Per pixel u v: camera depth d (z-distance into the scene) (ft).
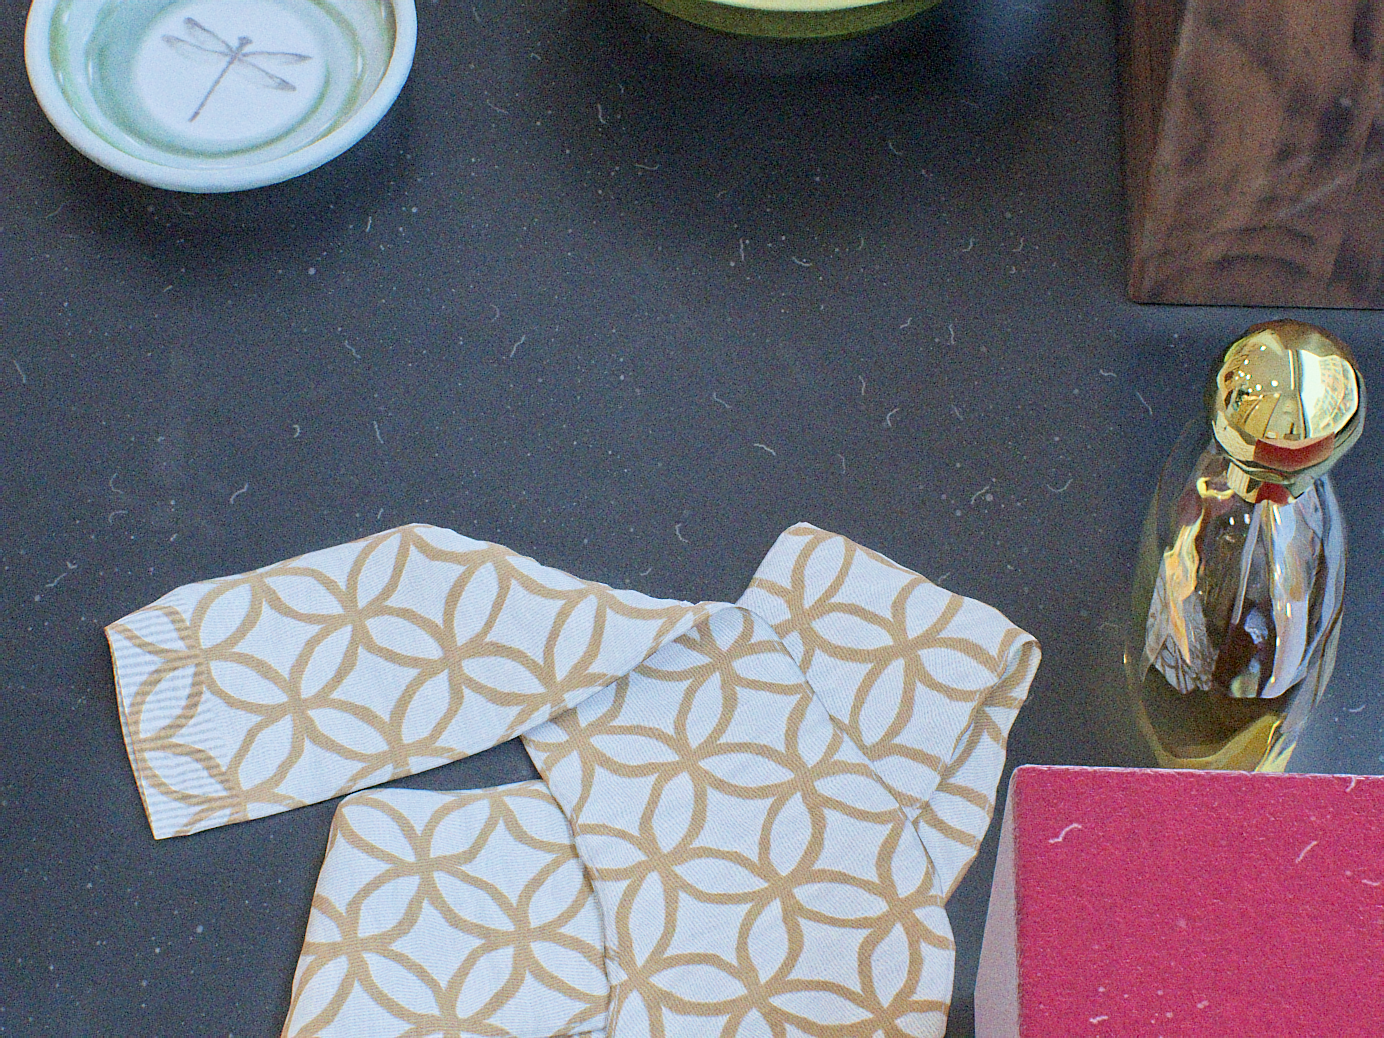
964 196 2.769
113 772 2.475
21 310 2.697
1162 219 2.613
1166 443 2.640
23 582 2.561
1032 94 2.827
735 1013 2.356
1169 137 2.532
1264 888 2.069
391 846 2.405
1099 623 2.552
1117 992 2.030
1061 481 2.620
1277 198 2.588
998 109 2.818
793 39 2.730
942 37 2.860
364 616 2.533
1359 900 2.065
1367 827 2.092
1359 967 2.041
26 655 2.527
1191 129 2.522
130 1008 2.375
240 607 2.540
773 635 2.502
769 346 2.686
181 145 2.750
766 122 2.808
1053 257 2.736
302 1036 2.321
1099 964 2.040
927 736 2.466
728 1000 2.360
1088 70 2.842
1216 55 2.453
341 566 2.556
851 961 2.385
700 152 2.791
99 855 2.439
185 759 2.471
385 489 2.610
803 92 2.826
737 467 2.624
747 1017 2.355
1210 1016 2.023
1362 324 2.704
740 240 2.742
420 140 2.794
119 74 2.788
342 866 2.390
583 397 2.658
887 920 2.401
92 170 2.773
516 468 2.621
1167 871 2.074
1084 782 2.106
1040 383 2.670
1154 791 2.104
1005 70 2.841
